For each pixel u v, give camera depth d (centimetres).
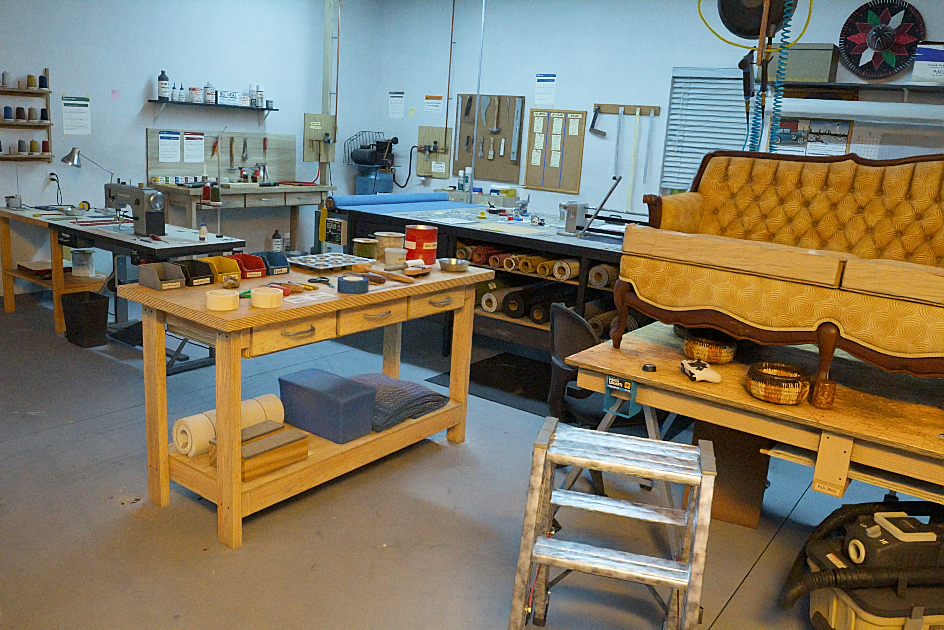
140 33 602.1
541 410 427.0
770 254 250.5
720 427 307.8
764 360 288.9
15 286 561.0
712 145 635.9
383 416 329.1
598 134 685.4
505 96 739.3
